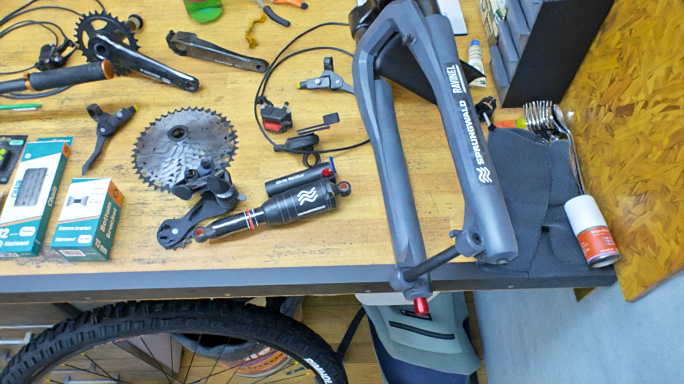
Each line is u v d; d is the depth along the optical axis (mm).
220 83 936
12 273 748
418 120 873
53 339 865
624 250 688
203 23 1025
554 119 835
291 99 909
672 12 574
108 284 732
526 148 824
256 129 875
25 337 980
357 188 804
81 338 851
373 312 1406
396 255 705
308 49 969
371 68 821
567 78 817
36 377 924
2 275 745
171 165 822
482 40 971
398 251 702
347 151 844
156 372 1339
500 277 716
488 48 959
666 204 596
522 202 772
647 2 620
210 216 787
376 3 877
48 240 775
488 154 616
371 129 794
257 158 842
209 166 803
